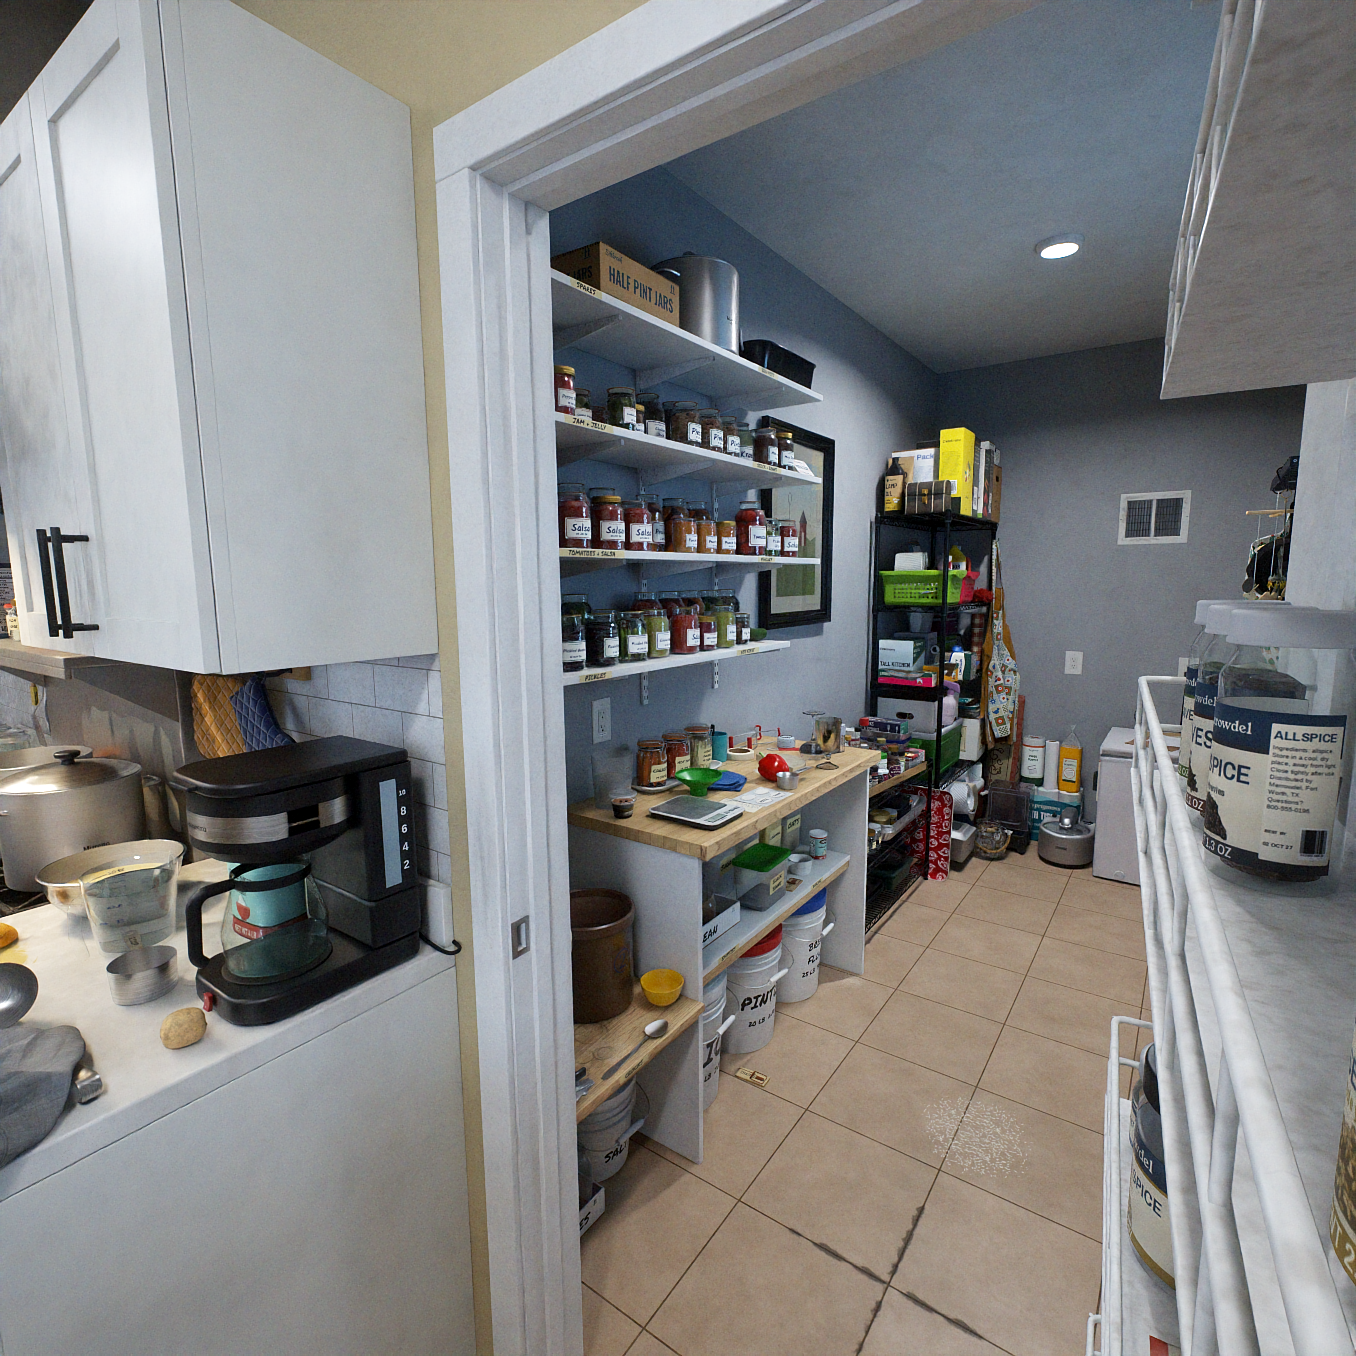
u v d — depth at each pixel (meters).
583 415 1.726
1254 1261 0.131
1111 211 2.472
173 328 0.822
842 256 2.803
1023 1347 1.437
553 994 1.204
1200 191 0.256
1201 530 3.773
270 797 0.956
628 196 2.073
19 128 1.018
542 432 1.095
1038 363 4.115
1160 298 3.252
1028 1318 1.493
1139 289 3.148
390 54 1.044
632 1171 1.871
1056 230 2.605
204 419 0.851
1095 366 3.959
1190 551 3.810
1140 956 2.908
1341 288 0.268
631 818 1.937
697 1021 1.837
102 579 1.041
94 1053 0.931
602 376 2.040
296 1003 1.003
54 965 1.146
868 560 3.748
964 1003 2.597
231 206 0.858
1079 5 1.578
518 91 0.894
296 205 0.917
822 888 2.570
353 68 1.096
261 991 0.994
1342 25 0.140
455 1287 1.260
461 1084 1.238
